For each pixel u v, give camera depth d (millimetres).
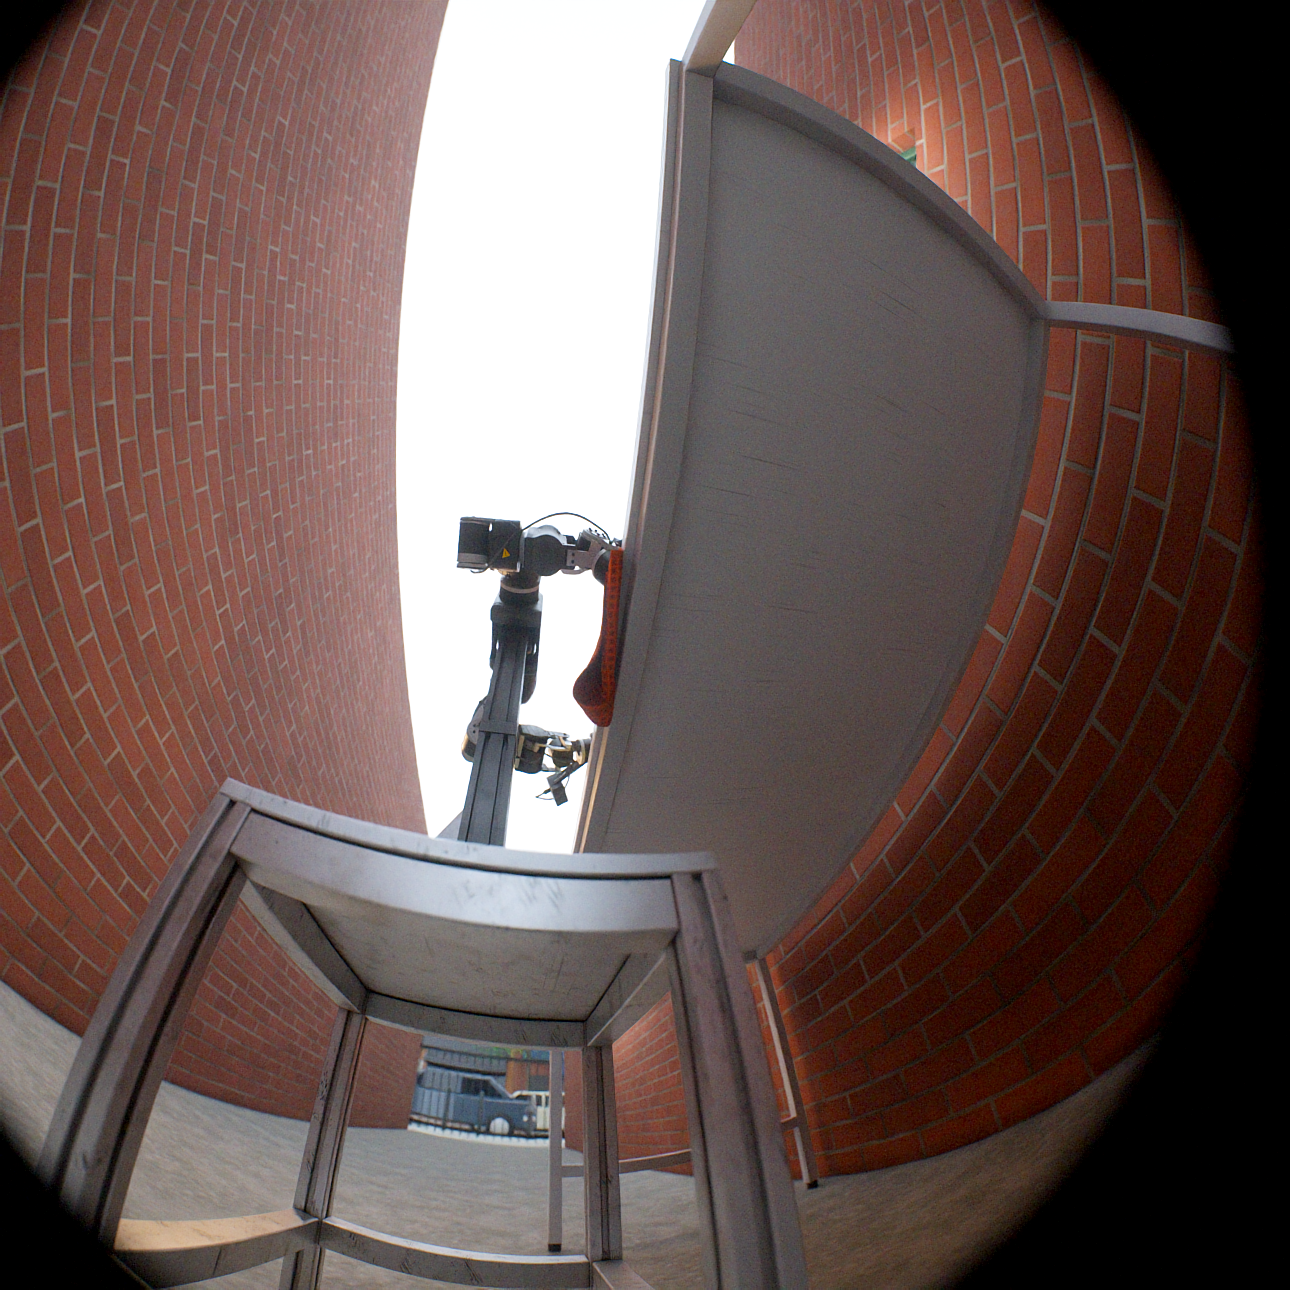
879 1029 457
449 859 232
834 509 411
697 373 360
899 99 359
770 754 570
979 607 439
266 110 648
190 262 683
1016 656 397
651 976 243
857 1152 299
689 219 272
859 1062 458
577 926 205
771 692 519
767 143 244
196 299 769
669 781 587
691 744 555
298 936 265
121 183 311
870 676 513
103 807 583
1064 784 250
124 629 725
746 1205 61
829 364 343
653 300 334
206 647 1119
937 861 492
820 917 803
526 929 201
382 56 1049
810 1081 566
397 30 1013
